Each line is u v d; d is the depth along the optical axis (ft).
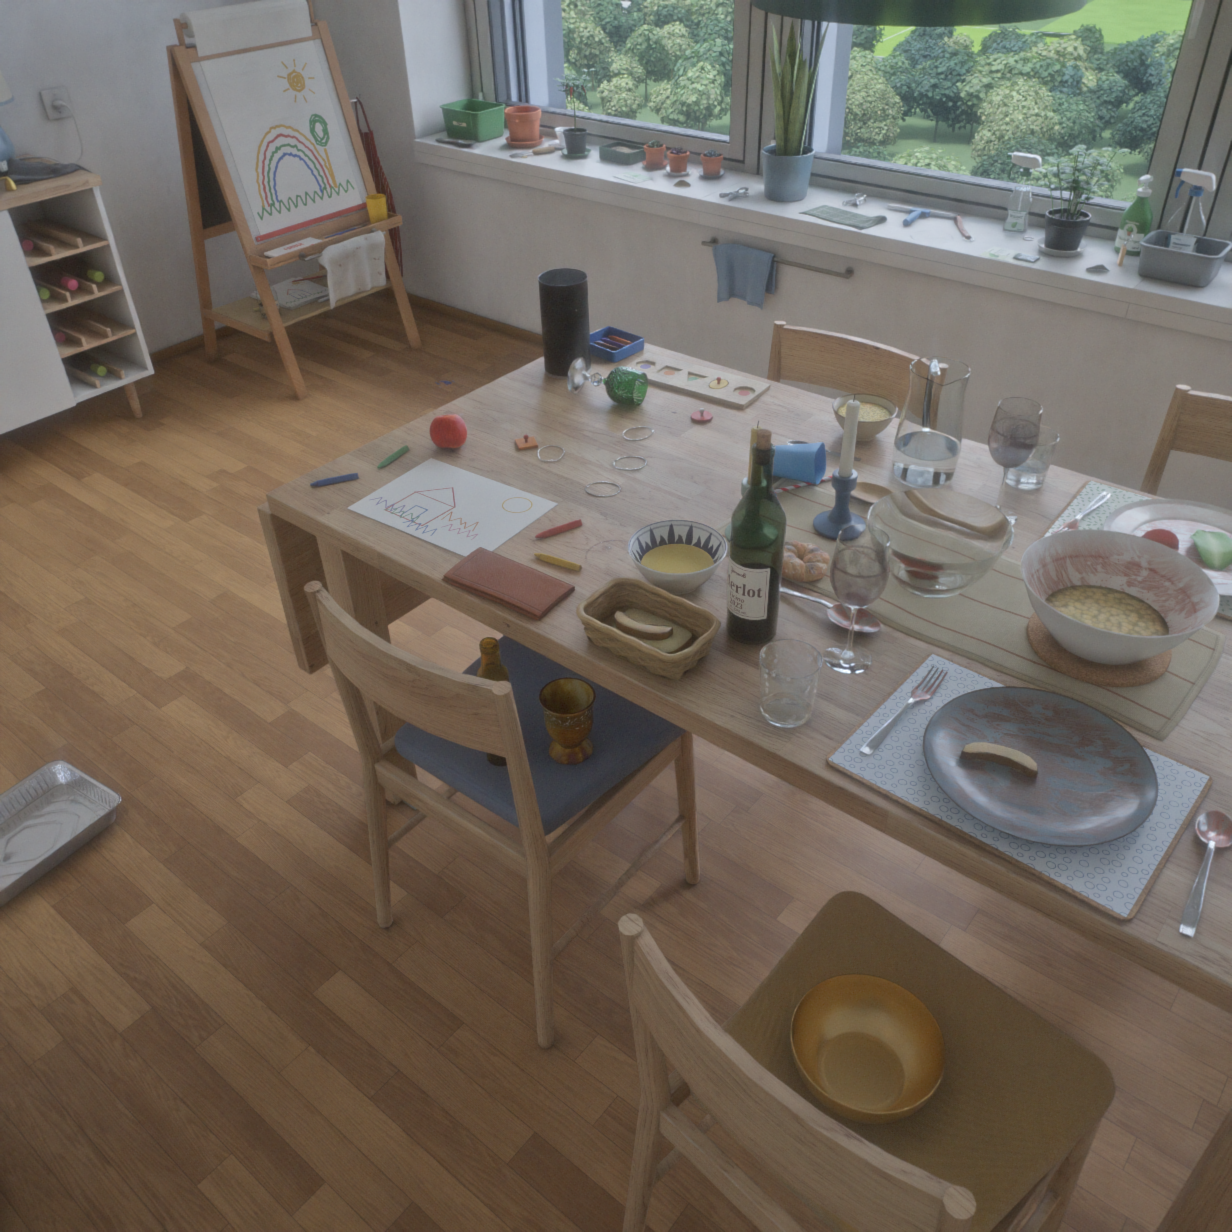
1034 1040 4.393
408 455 6.549
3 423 11.176
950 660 4.862
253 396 12.937
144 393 13.073
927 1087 4.147
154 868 7.164
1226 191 9.217
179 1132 5.723
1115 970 6.382
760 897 6.864
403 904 6.883
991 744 4.327
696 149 12.342
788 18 10.919
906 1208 2.976
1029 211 10.334
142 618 9.402
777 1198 5.385
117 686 8.674
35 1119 5.798
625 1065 5.971
